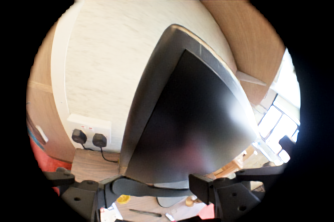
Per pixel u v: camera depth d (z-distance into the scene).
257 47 0.082
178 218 0.102
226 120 0.051
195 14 0.100
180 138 0.052
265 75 0.129
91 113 0.164
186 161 0.081
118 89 0.165
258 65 0.132
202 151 0.072
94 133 0.168
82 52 0.081
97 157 0.211
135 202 0.134
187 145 0.059
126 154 0.059
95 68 0.115
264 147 0.738
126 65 0.142
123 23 0.084
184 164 0.087
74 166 0.118
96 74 0.123
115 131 0.234
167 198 0.175
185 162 0.082
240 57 0.188
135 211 0.100
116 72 0.141
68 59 0.069
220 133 0.059
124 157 0.062
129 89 0.177
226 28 0.115
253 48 0.099
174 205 0.157
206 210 0.315
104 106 0.172
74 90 0.111
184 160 0.077
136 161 0.067
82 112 0.149
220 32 0.144
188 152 0.066
